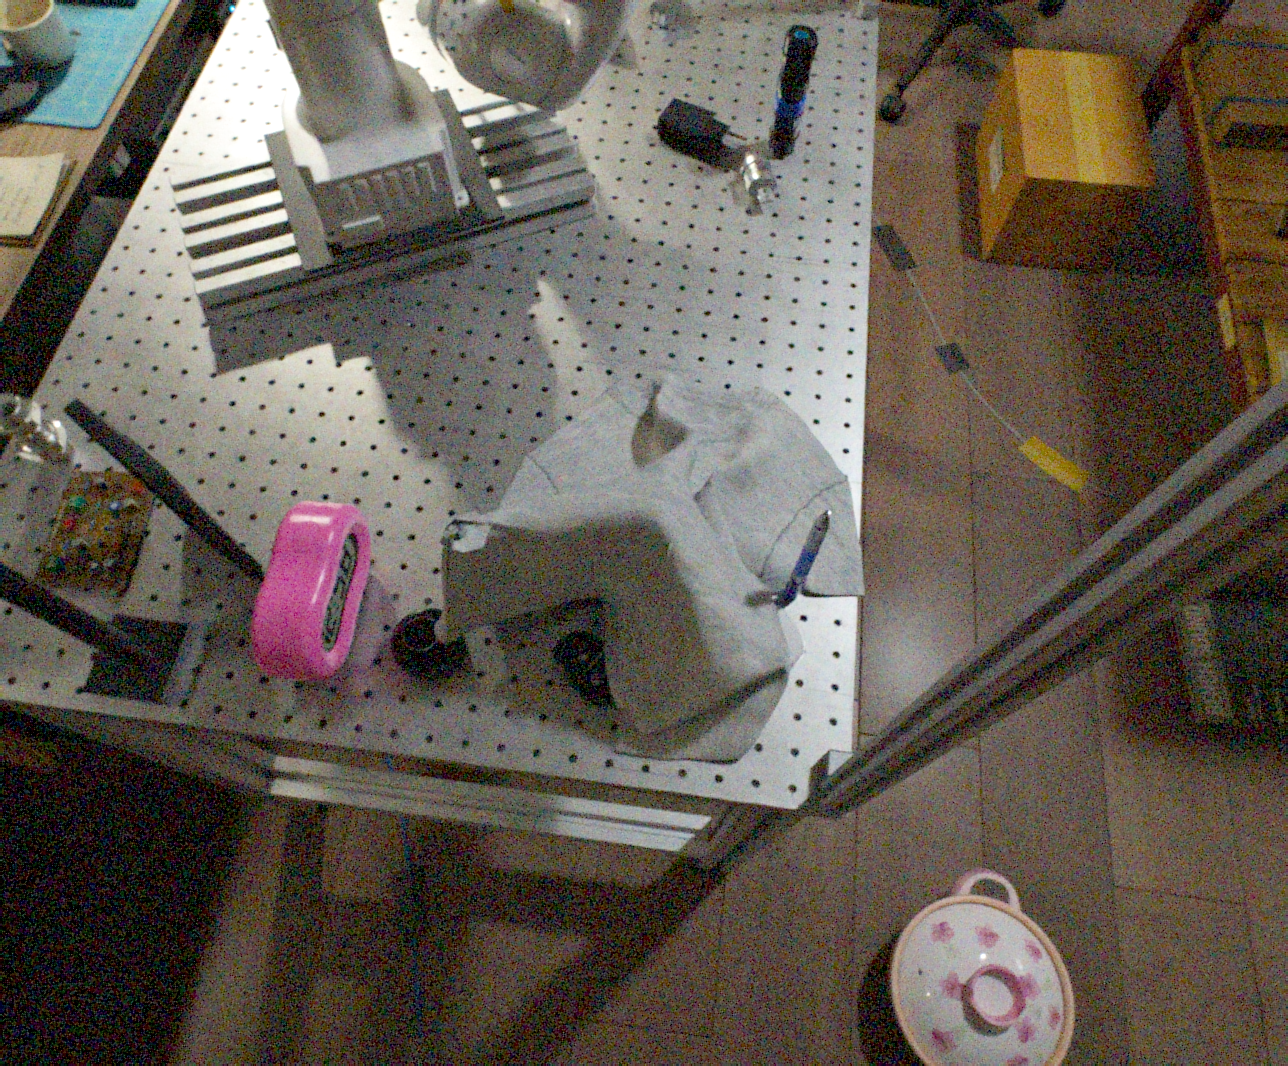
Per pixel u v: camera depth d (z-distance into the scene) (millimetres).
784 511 708
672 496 558
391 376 763
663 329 788
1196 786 1382
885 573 1533
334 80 671
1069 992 1174
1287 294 1439
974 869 1260
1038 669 301
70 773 1374
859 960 1271
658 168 873
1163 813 1363
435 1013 1237
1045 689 305
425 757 624
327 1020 1232
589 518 552
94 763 1381
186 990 1247
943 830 1350
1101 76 1750
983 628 1491
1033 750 1403
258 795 1202
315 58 655
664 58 943
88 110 956
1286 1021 1243
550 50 714
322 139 717
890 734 443
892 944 1281
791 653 644
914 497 1598
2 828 1338
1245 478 180
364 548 664
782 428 732
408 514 706
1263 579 1535
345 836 1339
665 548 548
